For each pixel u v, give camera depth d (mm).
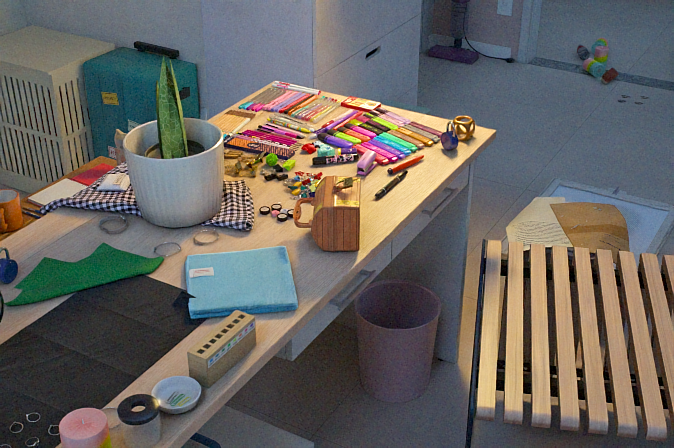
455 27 5020
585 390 2023
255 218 2032
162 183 1918
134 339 1664
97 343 1654
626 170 3860
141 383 1563
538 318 2223
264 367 2774
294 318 1719
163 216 1968
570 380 2030
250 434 2102
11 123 3565
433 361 2797
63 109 3686
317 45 3120
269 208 2052
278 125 2447
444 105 4439
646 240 3375
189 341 1660
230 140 2345
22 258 1896
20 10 3762
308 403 2638
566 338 2157
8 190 2584
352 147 2310
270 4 3136
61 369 1594
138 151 2037
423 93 4565
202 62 3427
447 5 4987
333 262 1881
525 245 2816
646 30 5346
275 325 1700
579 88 4614
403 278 2727
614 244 2839
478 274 3199
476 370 2059
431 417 2588
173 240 1954
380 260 2088
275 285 1789
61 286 1789
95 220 2026
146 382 1565
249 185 2163
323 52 3167
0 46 3534
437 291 2684
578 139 4115
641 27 5391
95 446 1324
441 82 4686
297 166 2245
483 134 2398
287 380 2723
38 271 1850
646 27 5390
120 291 1793
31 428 1470
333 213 1857
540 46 5128
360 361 2651
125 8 3502
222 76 3383
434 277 2667
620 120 4286
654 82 4677
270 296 1757
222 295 1760
